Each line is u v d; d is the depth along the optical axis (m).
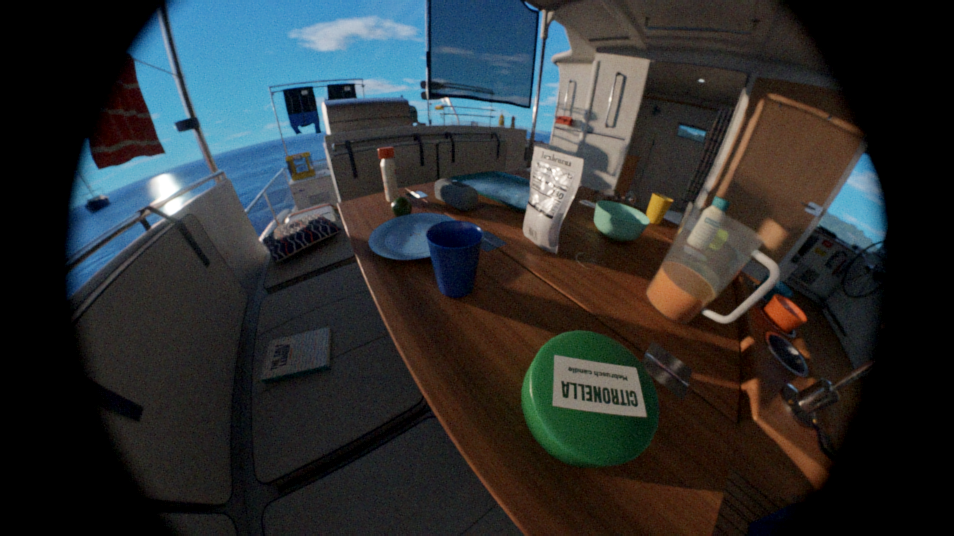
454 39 0.962
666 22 0.823
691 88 1.778
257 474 0.226
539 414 0.144
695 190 2.299
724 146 1.167
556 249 0.402
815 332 0.892
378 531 0.204
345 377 0.424
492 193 0.685
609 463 0.110
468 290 0.300
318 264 0.774
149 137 0.247
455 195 0.530
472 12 0.877
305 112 1.799
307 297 0.614
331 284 0.677
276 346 0.432
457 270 0.261
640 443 0.116
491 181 0.816
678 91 2.064
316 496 0.229
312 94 1.737
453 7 0.832
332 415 0.353
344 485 0.255
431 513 0.238
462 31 0.938
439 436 0.354
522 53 1.262
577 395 0.154
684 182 2.677
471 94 1.227
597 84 1.819
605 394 0.152
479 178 0.848
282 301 0.591
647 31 1.021
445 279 0.275
